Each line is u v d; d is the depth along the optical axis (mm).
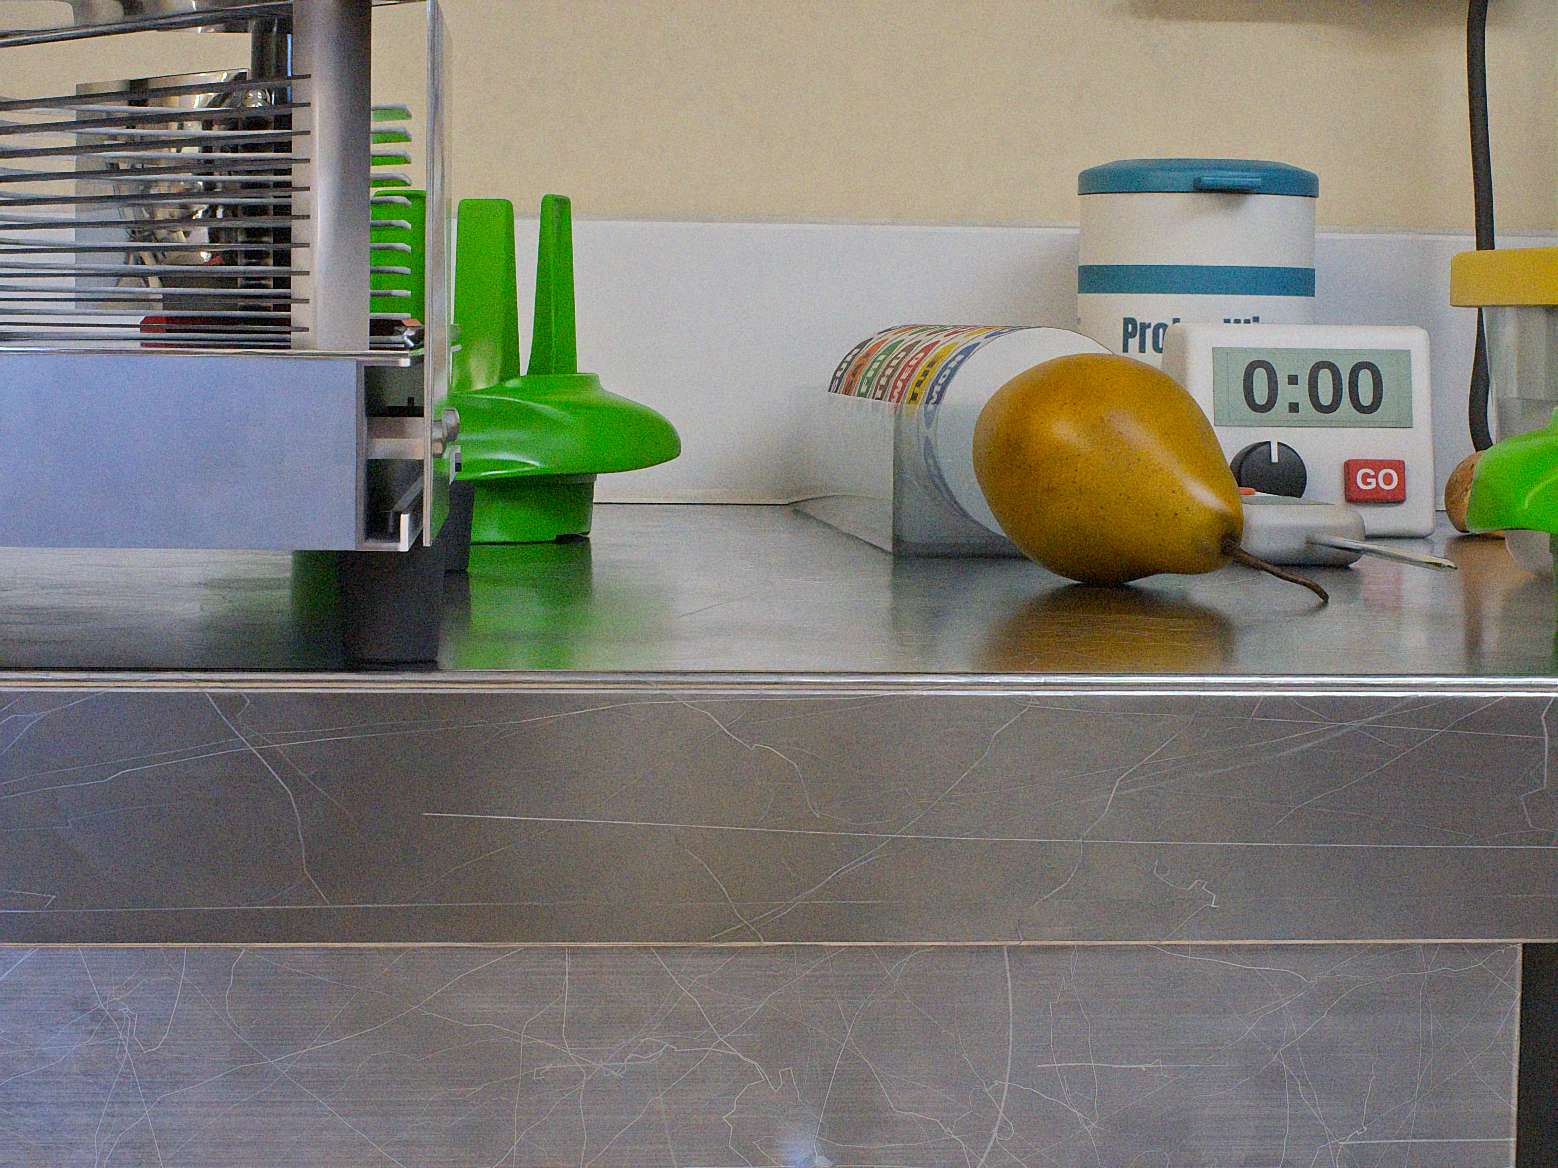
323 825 701
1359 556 1042
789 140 1349
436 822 703
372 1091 718
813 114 1349
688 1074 723
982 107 1355
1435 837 722
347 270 707
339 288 706
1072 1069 731
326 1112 717
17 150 802
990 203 1358
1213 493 923
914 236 1348
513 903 706
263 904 701
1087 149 1360
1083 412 932
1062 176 1360
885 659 735
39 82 1321
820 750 709
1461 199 1375
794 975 724
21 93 1321
